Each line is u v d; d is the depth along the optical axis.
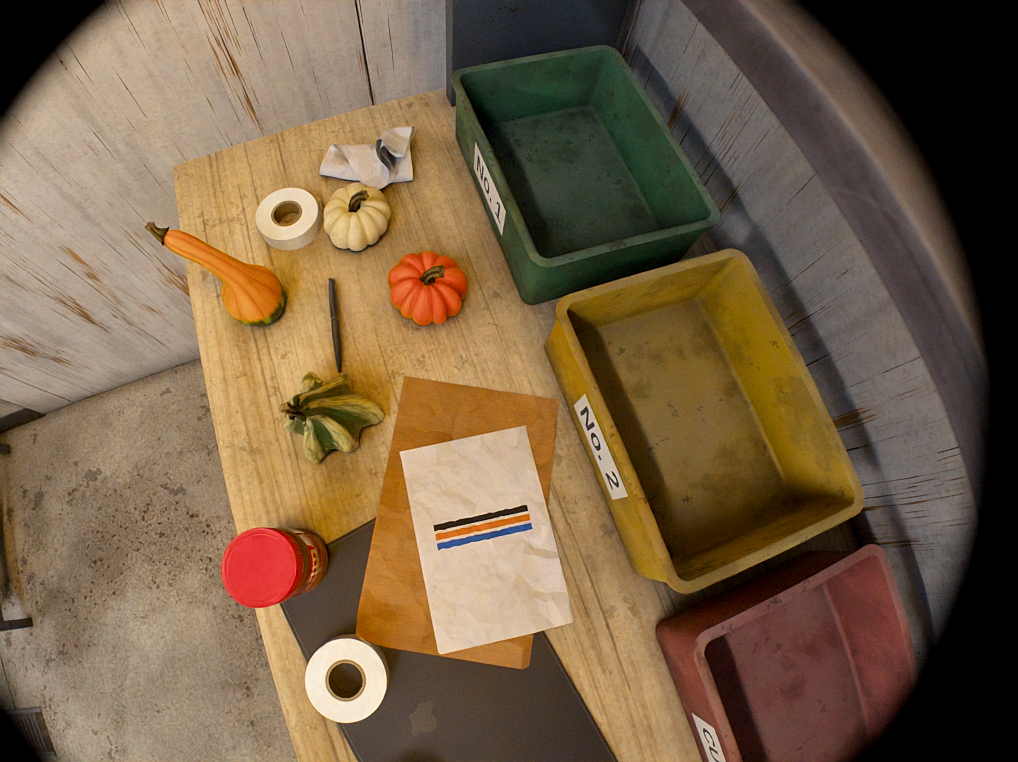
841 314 0.500
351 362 0.611
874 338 0.465
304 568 0.445
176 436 1.480
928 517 0.445
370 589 0.534
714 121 0.584
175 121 0.748
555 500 0.566
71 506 1.419
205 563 1.381
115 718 1.255
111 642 1.314
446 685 0.511
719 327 0.606
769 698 0.501
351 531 0.554
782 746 0.485
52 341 1.162
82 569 1.368
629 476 0.464
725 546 0.517
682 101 0.626
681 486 0.566
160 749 1.237
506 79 0.627
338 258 0.650
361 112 0.720
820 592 0.531
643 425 0.585
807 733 0.488
